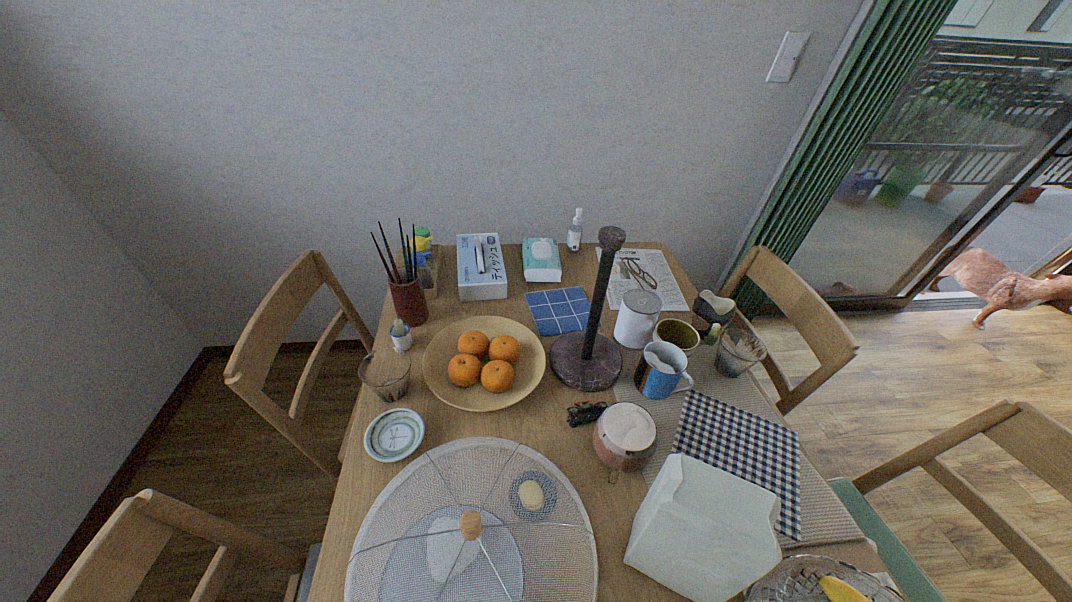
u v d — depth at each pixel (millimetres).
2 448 894
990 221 1701
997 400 1650
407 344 755
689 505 375
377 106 1014
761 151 1241
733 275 1071
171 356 1380
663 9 942
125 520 454
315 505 1179
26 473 938
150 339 1297
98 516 1097
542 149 1149
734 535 360
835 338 789
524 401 693
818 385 805
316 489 1214
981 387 1700
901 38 897
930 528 1235
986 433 709
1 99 907
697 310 801
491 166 1166
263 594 1010
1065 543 1225
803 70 1082
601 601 479
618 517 554
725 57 1034
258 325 702
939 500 1306
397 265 976
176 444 1296
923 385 1689
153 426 1288
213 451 1285
